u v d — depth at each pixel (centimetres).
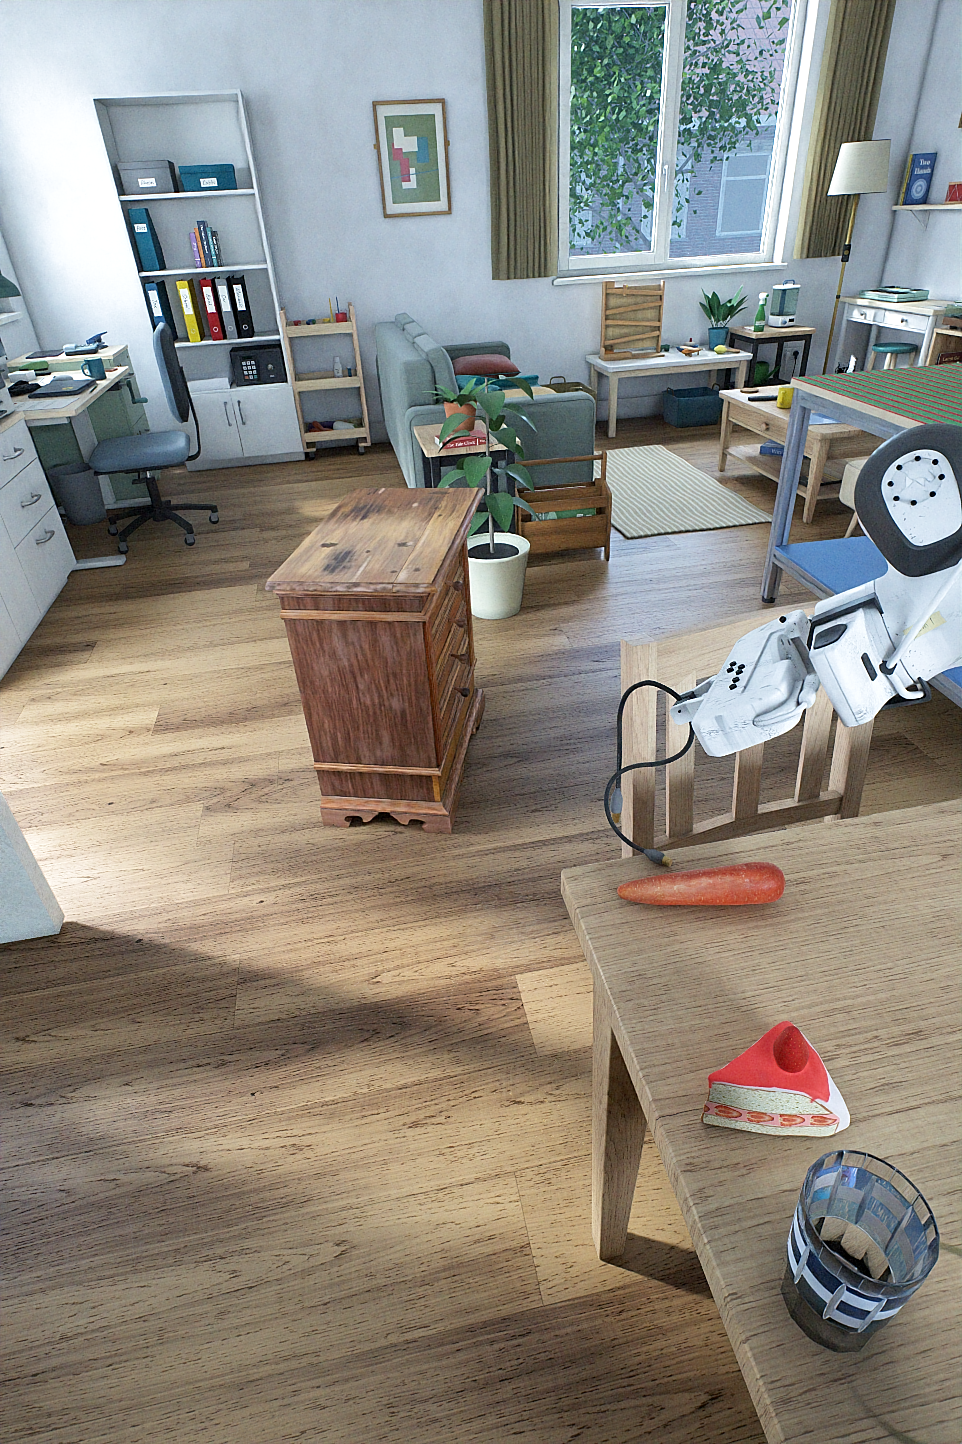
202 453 488.7
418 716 179.3
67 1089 142.1
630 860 80.0
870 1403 43.3
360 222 468.1
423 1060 143.5
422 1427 100.1
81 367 371.5
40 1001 158.8
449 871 184.3
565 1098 136.0
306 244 468.9
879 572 258.9
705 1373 103.2
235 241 458.6
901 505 54.6
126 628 306.2
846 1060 60.4
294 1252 117.8
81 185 433.8
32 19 394.5
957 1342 45.4
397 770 188.2
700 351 522.5
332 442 532.1
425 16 422.7
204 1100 139.0
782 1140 55.6
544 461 322.7
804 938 70.5
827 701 110.3
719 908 74.0
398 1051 145.3
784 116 490.9
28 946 171.3
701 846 81.2
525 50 429.0
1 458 286.6
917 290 492.3
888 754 213.8
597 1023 86.9
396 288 490.7
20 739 242.2
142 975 163.1
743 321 542.3
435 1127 132.8
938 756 212.0
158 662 280.8
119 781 221.1
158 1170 129.1
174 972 163.3
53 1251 119.6
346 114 439.1
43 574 309.1
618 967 68.9
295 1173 127.6
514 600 293.9
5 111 411.3
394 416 415.8
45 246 445.4
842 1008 64.3
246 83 423.7
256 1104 137.9
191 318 450.6
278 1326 110.0
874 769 208.6
